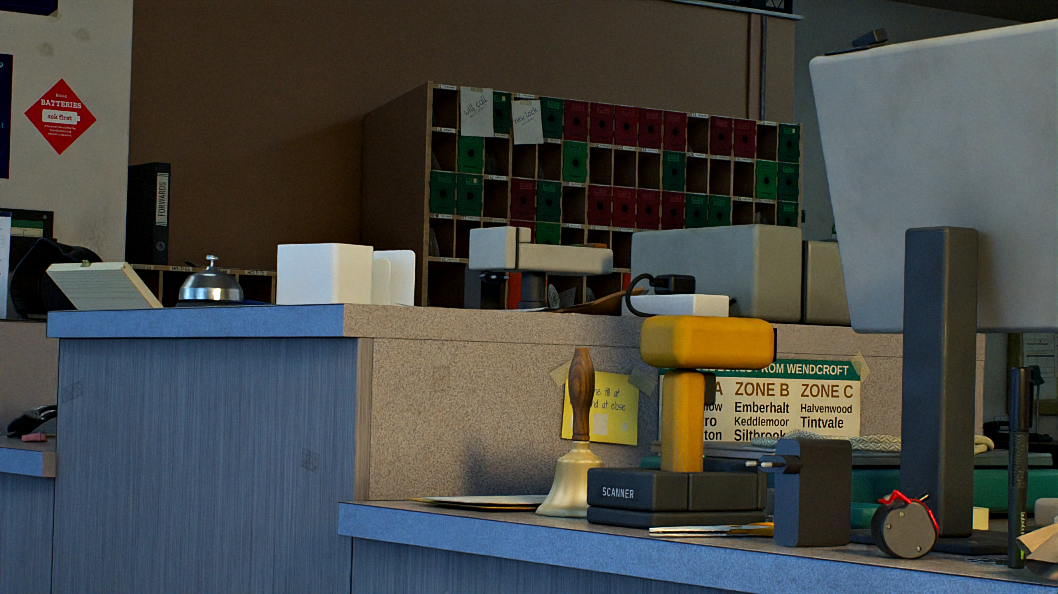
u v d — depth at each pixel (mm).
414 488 2342
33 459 2949
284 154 7027
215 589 2545
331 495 2338
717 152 7487
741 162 7562
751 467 2028
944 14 11956
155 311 2663
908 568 1616
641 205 7305
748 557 1760
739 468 2041
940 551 1777
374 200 7091
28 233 4737
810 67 2000
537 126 7074
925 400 1840
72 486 2886
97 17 4856
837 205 2007
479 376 2389
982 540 1813
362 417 2308
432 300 7080
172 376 2660
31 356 3607
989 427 11859
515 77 7522
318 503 2360
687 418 2017
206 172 6875
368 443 2312
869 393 2703
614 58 7755
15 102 4749
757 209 7695
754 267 2694
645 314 2609
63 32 4812
